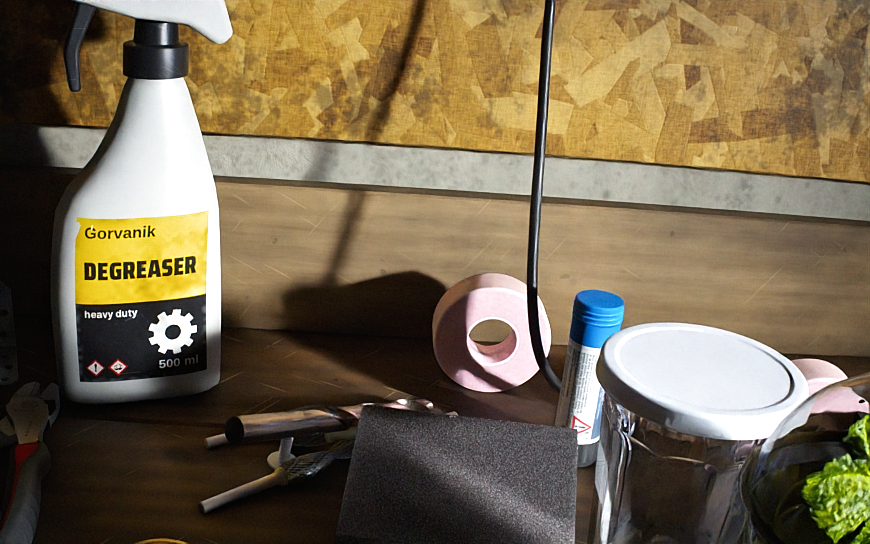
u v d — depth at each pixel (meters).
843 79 0.596
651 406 0.358
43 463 0.439
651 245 0.624
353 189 0.601
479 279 0.567
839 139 0.611
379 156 0.619
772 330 0.654
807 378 0.477
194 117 0.494
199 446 0.492
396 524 0.400
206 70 0.568
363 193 0.599
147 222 0.486
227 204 0.595
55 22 0.550
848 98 0.601
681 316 0.645
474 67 0.579
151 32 0.467
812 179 0.645
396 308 0.629
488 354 0.581
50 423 0.487
